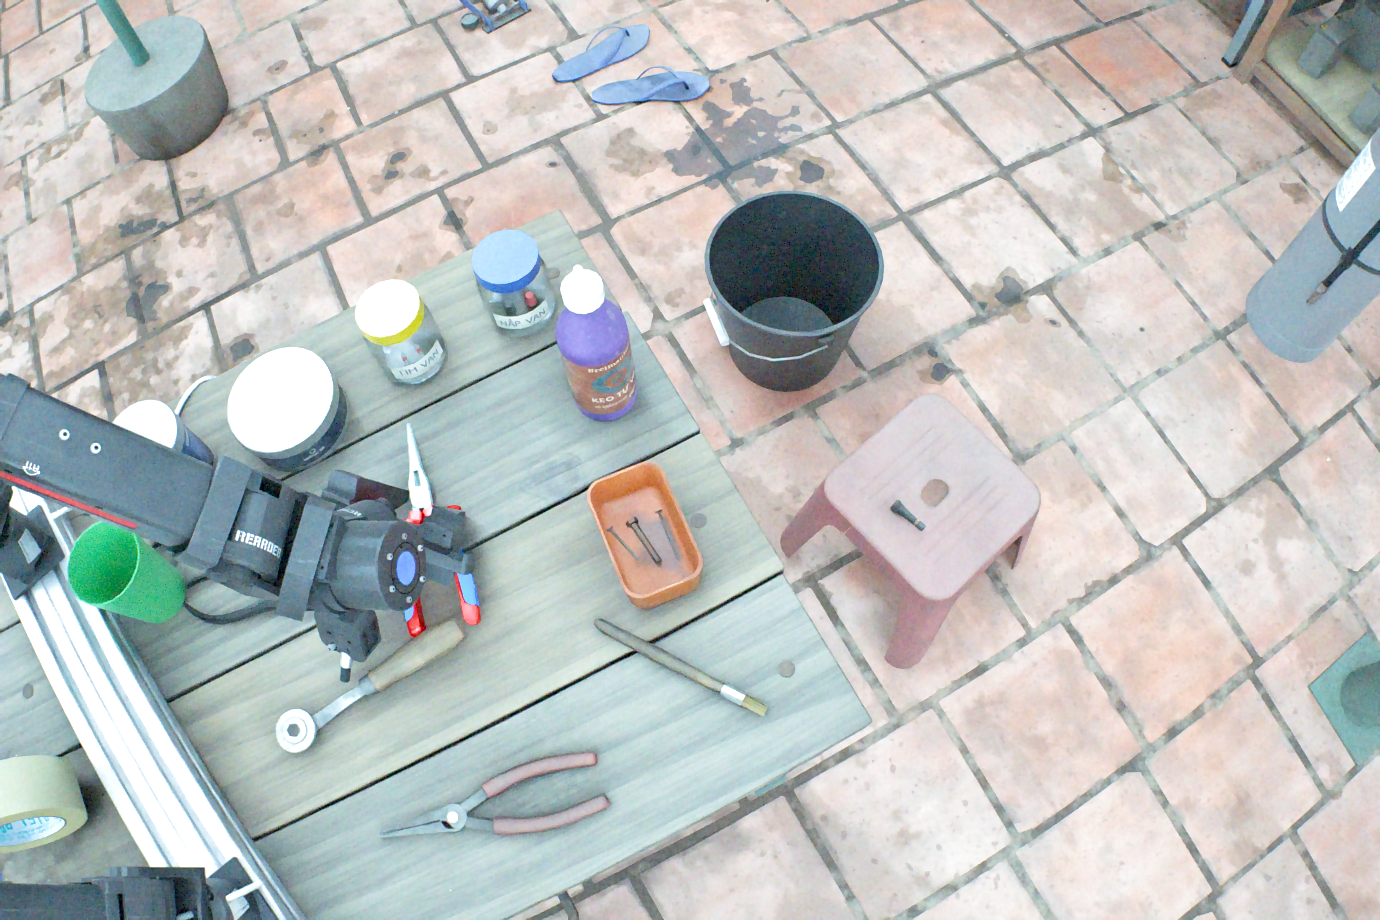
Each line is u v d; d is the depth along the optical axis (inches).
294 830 28.13
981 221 72.77
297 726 28.83
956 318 69.02
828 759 56.36
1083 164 75.19
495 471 33.25
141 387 69.16
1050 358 67.39
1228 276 70.17
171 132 76.25
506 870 27.59
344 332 35.96
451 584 31.57
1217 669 57.17
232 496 21.82
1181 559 60.54
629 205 74.34
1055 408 65.69
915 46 81.45
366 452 33.74
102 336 71.46
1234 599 59.12
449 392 34.69
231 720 29.69
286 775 28.90
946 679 58.03
